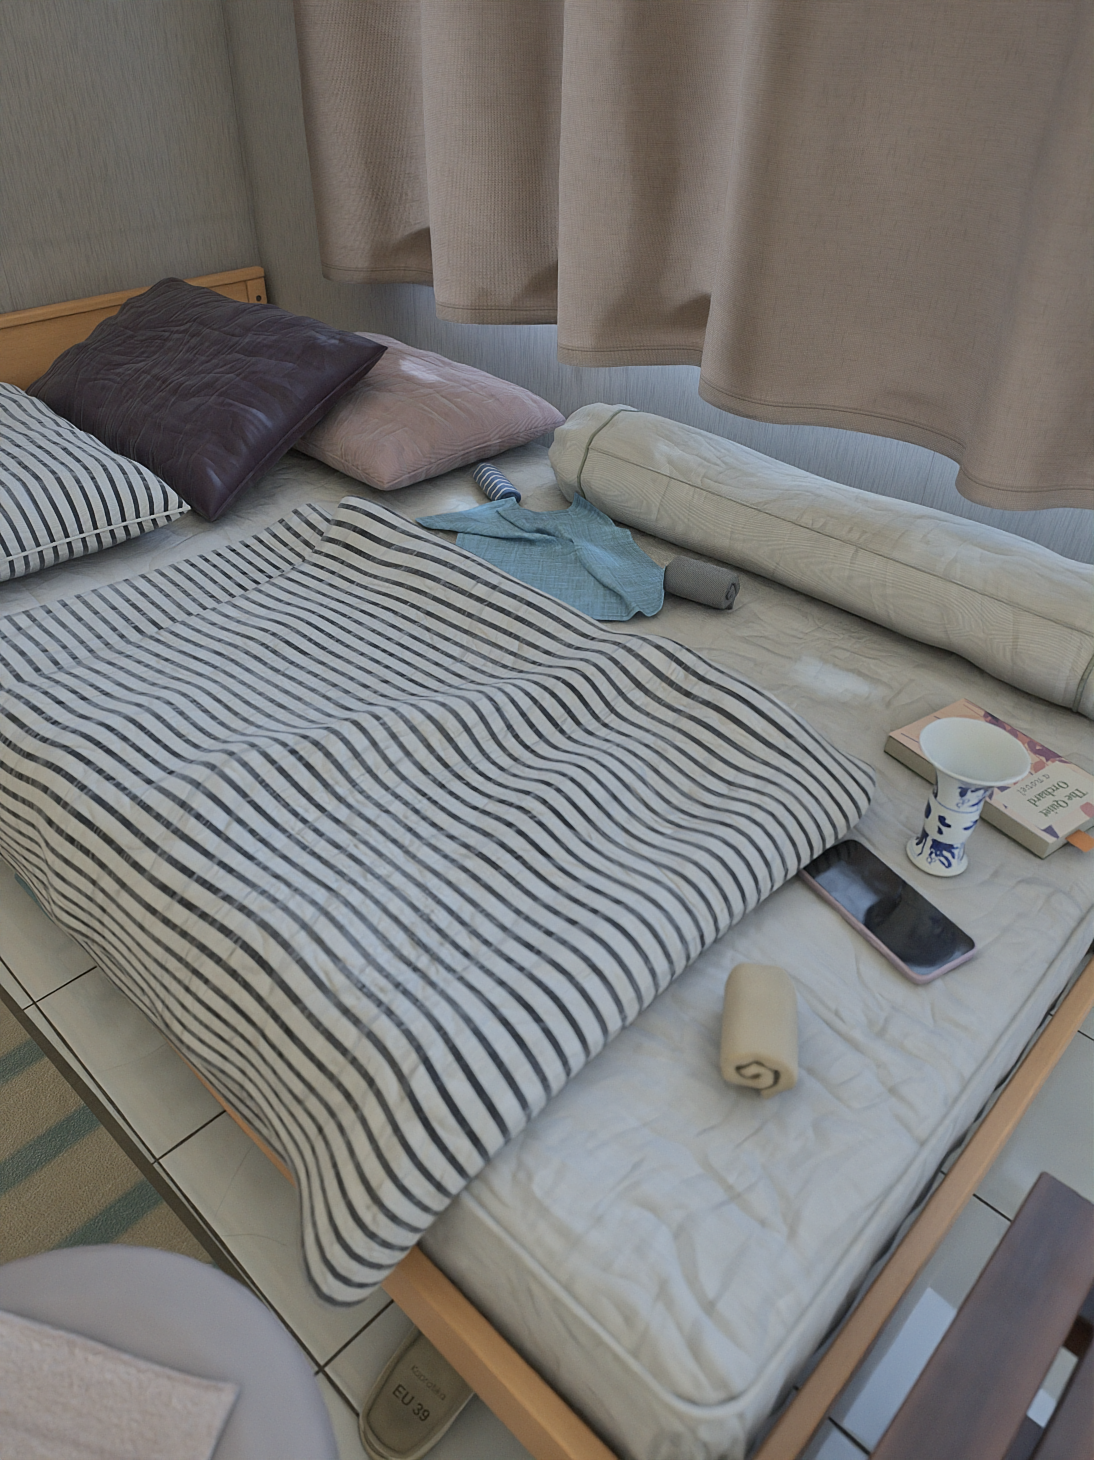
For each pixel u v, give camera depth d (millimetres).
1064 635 1086
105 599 1244
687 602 1319
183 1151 1119
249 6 1876
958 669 1212
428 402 1577
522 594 1162
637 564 1389
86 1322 581
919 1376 616
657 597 1318
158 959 863
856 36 1036
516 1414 730
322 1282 682
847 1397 942
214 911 828
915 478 1371
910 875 936
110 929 926
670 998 817
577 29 1206
